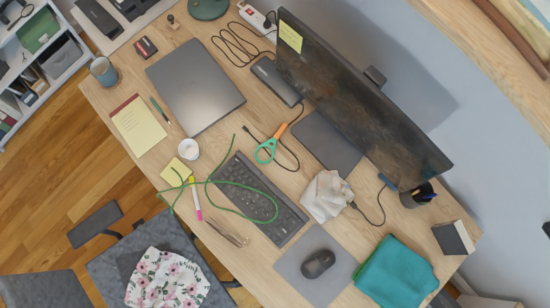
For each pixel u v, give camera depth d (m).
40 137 1.948
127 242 1.322
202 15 1.259
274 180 1.112
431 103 0.918
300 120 1.148
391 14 0.793
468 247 0.882
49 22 1.579
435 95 0.879
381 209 1.082
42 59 1.994
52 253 1.761
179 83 1.181
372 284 0.998
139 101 1.185
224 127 1.159
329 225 1.073
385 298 0.980
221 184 1.095
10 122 1.843
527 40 0.408
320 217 1.065
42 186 1.866
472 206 1.082
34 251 1.762
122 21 1.332
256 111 1.173
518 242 0.955
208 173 1.120
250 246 1.060
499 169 0.838
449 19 0.437
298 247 1.053
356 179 1.109
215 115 1.148
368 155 1.013
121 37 1.310
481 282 1.402
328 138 1.131
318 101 1.025
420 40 0.778
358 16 0.903
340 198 1.060
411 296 0.978
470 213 1.122
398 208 1.082
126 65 1.230
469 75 0.719
